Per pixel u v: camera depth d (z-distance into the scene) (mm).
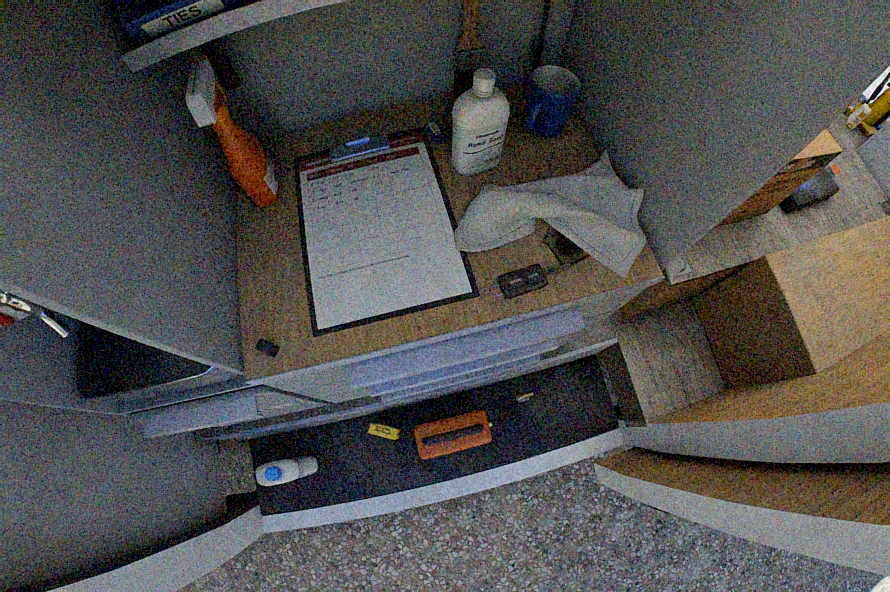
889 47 128
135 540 543
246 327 480
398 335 468
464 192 536
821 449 348
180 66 406
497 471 947
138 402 532
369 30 457
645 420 825
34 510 366
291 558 1220
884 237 645
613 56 437
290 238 523
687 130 359
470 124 440
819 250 638
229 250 496
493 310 475
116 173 272
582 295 477
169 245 348
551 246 502
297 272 504
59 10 189
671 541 1174
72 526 422
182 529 685
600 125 530
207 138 474
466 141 470
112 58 265
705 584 1098
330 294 486
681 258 703
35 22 167
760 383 711
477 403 1010
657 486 617
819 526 264
